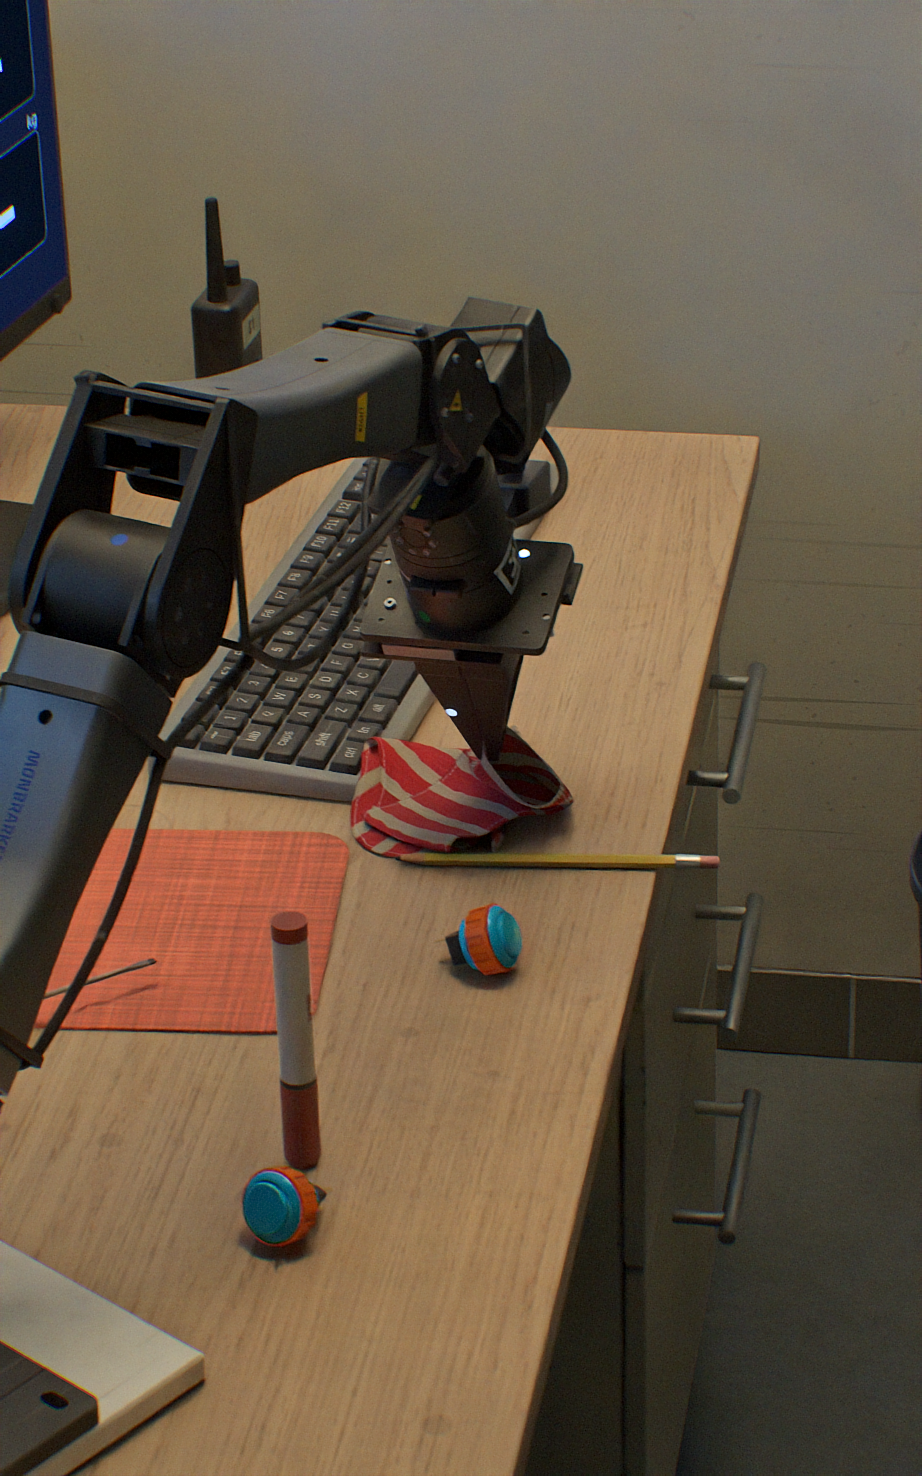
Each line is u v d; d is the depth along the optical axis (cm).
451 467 184.9
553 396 192.4
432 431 181.7
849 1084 313.2
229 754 208.6
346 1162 176.5
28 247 239.5
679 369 289.2
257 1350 164.0
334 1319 165.8
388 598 196.3
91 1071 183.9
